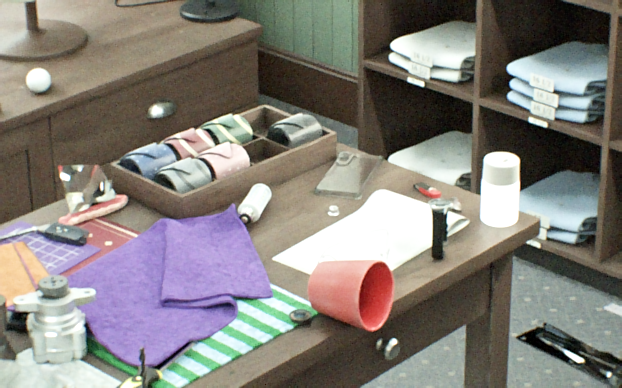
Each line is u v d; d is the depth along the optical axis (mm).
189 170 2860
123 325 2524
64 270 2690
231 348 2471
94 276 2660
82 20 4720
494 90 4394
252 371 2421
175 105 4533
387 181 2977
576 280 4382
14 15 4761
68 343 2427
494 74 4373
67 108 4236
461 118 4943
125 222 2844
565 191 4526
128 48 4524
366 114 4679
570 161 4718
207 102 4623
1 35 4553
